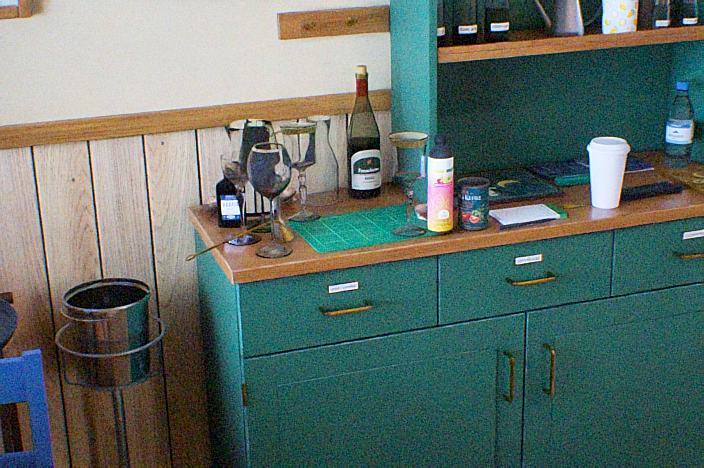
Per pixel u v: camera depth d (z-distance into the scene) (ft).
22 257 8.228
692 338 8.597
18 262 8.230
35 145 7.952
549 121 9.216
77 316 7.714
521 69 8.982
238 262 7.273
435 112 8.022
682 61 9.276
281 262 7.252
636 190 8.366
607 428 8.596
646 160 9.349
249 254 7.412
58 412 8.700
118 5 7.895
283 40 8.369
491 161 9.153
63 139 8.001
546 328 8.126
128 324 7.752
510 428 8.301
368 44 8.600
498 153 9.151
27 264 8.257
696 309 8.533
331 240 7.605
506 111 9.055
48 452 6.634
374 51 8.634
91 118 8.026
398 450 8.019
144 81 8.122
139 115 8.127
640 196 8.333
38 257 8.268
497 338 8.012
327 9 8.382
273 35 8.331
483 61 8.849
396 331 7.716
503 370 8.116
